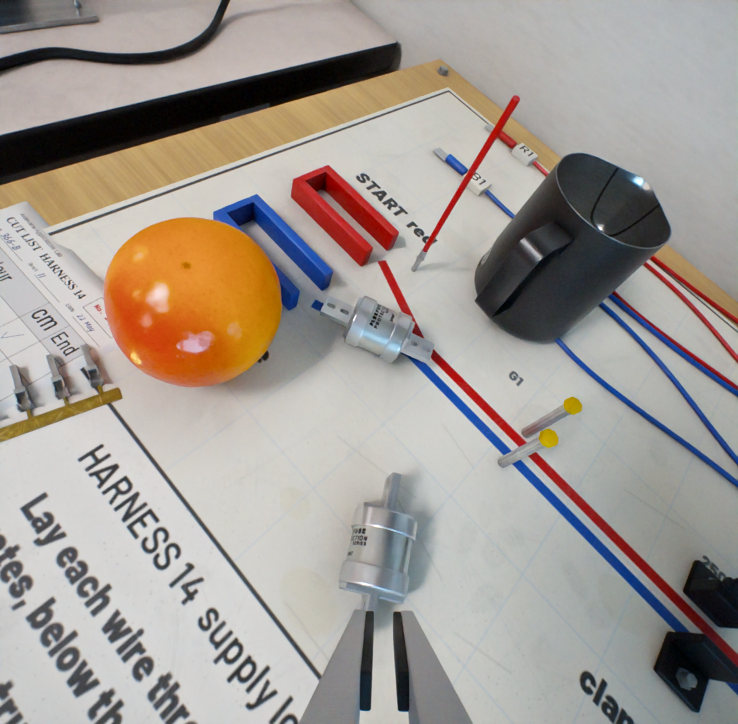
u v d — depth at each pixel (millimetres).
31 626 158
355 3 525
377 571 172
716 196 382
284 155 318
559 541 230
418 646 85
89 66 344
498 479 238
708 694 212
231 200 283
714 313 368
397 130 372
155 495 189
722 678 205
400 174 344
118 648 162
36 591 163
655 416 292
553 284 244
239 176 296
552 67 417
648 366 314
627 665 208
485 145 206
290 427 220
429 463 231
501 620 203
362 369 248
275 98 432
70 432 192
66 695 152
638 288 356
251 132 321
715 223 392
